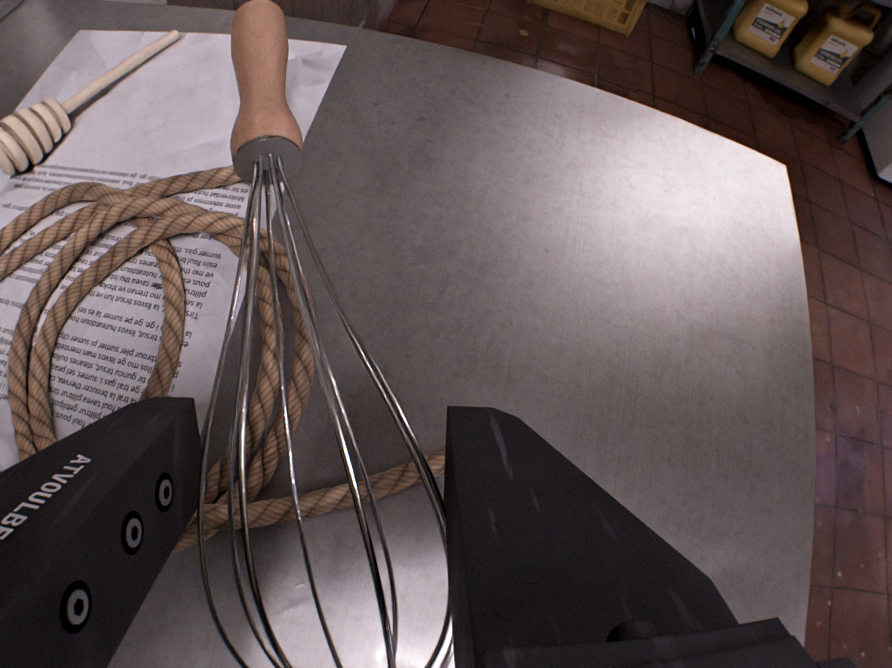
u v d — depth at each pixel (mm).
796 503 224
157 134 259
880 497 1095
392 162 268
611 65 1567
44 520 65
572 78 1504
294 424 203
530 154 283
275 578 186
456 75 302
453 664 182
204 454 114
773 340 258
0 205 230
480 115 290
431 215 258
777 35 1457
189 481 109
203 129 264
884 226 1507
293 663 174
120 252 215
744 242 282
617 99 315
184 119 265
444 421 219
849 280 1364
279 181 159
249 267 147
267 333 214
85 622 63
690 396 238
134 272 226
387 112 283
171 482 100
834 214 1475
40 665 52
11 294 212
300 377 208
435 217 258
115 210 214
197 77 279
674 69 1622
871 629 957
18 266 216
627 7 1739
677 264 268
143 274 226
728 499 221
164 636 170
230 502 130
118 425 98
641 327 249
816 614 960
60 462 82
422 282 243
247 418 200
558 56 1542
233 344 220
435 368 228
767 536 215
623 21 1695
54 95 265
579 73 1520
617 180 285
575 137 294
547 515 78
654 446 226
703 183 296
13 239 220
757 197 300
